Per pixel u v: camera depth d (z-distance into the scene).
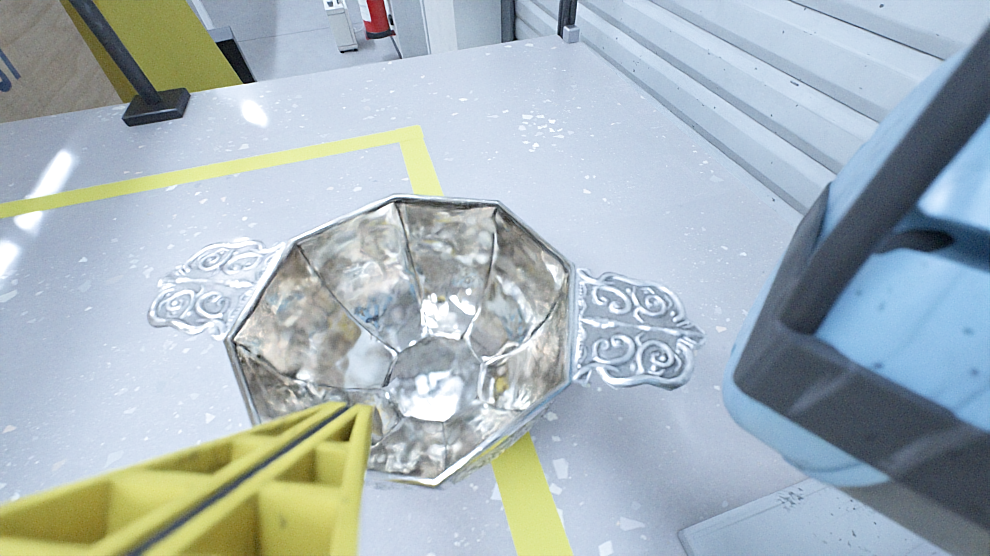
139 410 0.242
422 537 0.196
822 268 0.054
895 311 0.052
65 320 0.287
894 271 0.052
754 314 0.111
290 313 0.187
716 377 0.243
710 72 0.488
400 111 0.462
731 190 0.354
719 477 0.208
